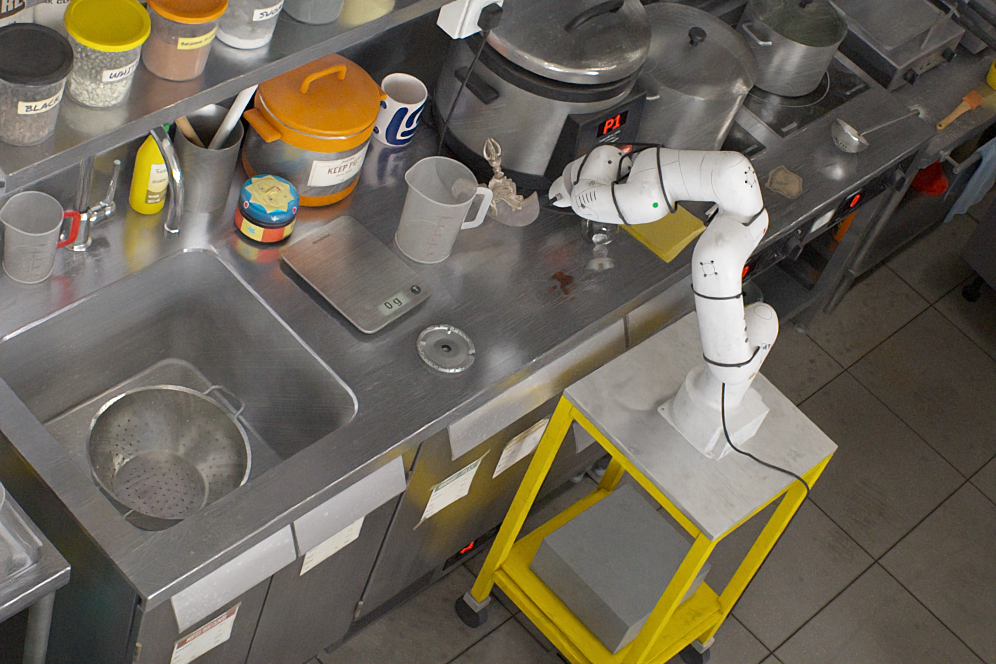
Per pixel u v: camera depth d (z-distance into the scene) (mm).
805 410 4351
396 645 3612
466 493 3336
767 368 4409
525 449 3421
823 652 3890
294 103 3077
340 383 2965
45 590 2551
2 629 3050
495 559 3521
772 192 3733
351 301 3057
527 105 3221
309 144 3083
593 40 3199
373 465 2890
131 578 2612
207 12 2530
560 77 3167
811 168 3820
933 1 4433
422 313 3109
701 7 4091
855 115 3986
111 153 3025
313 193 3172
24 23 2412
